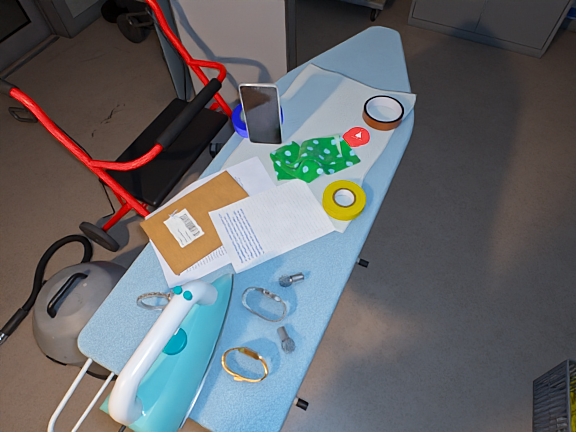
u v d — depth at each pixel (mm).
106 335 642
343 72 1003
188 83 1861
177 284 684
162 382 530
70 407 1380
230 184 803
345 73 1000
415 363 1442
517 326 1507
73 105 2267
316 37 2583
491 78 2322
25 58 2539
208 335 591
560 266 1642
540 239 1716
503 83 2296
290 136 880
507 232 1739
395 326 1519
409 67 2391
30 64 2501
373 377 1419
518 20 2299
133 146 1352
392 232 1752
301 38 2580
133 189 1248
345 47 1062
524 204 1820
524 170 1931
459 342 1480
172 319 513
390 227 1766
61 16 2514
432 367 1432
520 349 1459
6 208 1869
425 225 1768
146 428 502
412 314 1544
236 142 875
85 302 1120
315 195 789
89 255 1687
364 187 799
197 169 1977
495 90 2263
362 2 2543
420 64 2406
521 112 2158
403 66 1012
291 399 587
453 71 2364
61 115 2223
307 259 712
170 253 720
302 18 2712
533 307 1547
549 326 1504
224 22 1393
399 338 1494
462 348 1467
